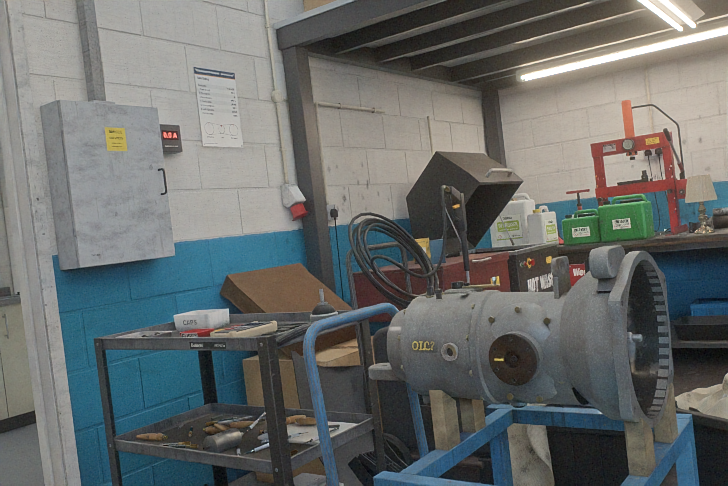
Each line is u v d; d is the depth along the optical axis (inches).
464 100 214.97
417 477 57.15
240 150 136.16
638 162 202.08
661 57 196.13
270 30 144.63
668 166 178.50
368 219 120.99
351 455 102.11
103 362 88.75
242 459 75.60
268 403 72.18
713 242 160.09
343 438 80.69
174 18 125.64
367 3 132.59
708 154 191.24
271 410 72.02
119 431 109.63
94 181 103.80
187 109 126.30
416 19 144.67
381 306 75.95
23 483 140.33
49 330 101.31
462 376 61.47
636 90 200.74
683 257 197.17
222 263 129.94
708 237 159.50
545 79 215.98
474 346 59.88
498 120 221.42
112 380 109.43
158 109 121.07
